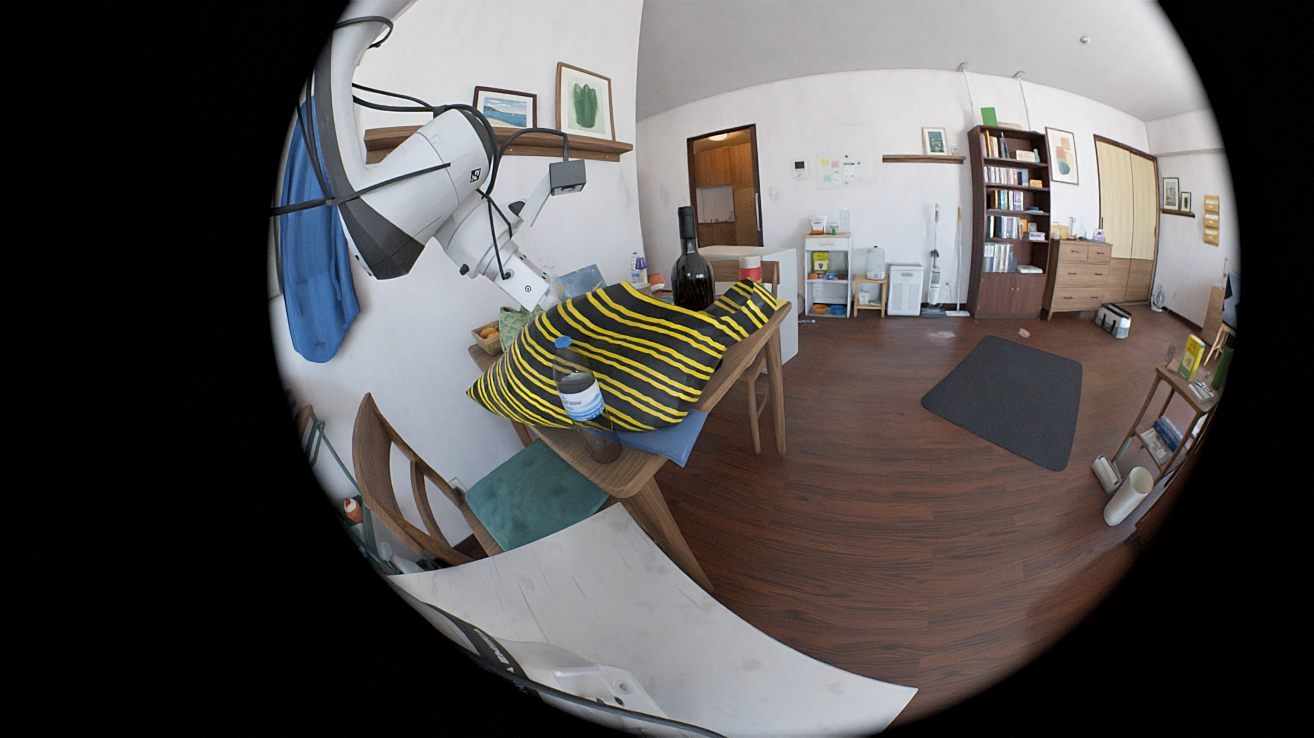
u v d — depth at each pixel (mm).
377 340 229
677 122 3083
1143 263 1010
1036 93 1440
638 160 3428
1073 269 1406
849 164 2473
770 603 366
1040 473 480
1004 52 1196
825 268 2683
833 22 1447
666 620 92
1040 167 1561
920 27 1297
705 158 4520
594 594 101
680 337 332
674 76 2226
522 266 247
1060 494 329
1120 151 974
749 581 448
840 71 2256
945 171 2132
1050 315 1607
